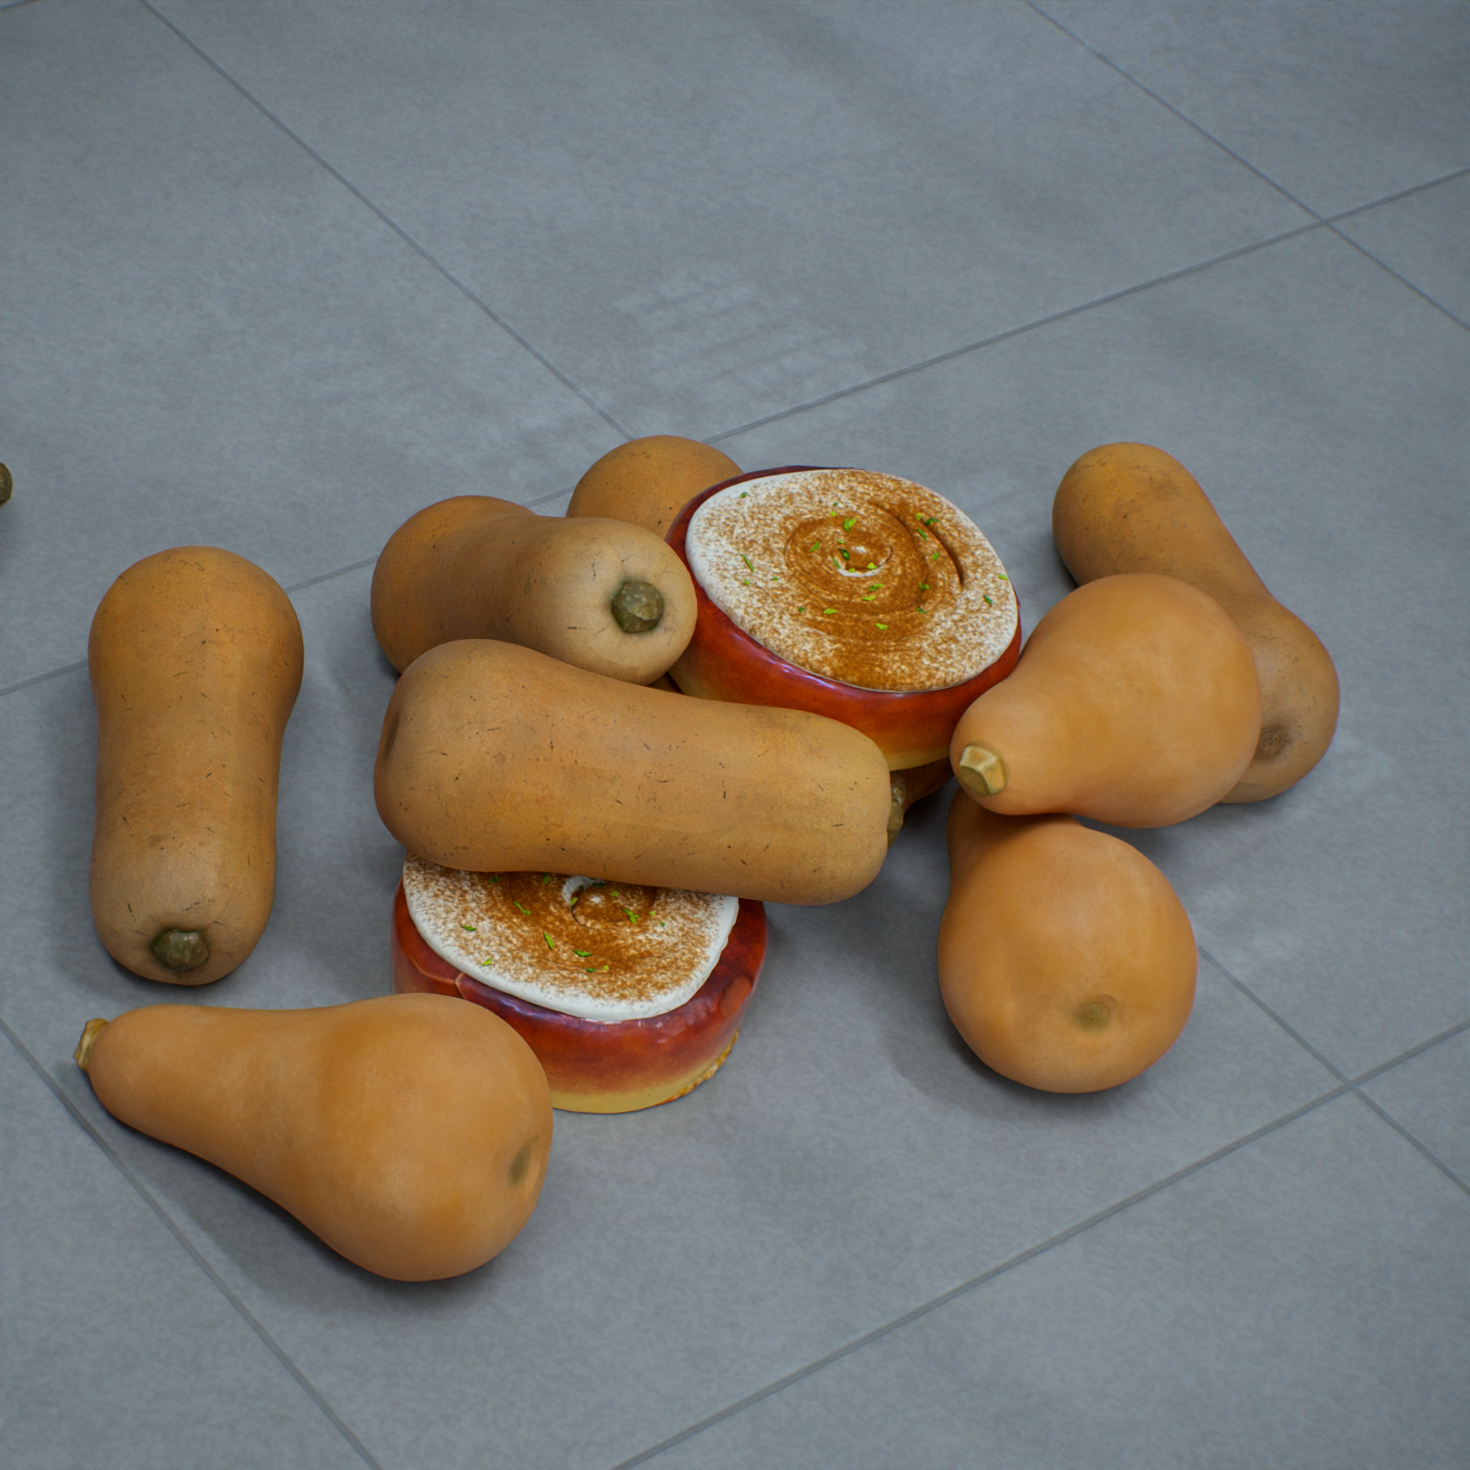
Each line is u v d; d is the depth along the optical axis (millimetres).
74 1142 992
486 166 1343
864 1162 1028
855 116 1401
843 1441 958
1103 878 1018
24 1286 956
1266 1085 1071
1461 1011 1104
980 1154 1036
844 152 1382
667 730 1010
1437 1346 1010
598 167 1352
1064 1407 977
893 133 1396
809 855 1016
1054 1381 982
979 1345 987
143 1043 977
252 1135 956
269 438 1215
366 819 1095
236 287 1270
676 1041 1011
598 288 1300
